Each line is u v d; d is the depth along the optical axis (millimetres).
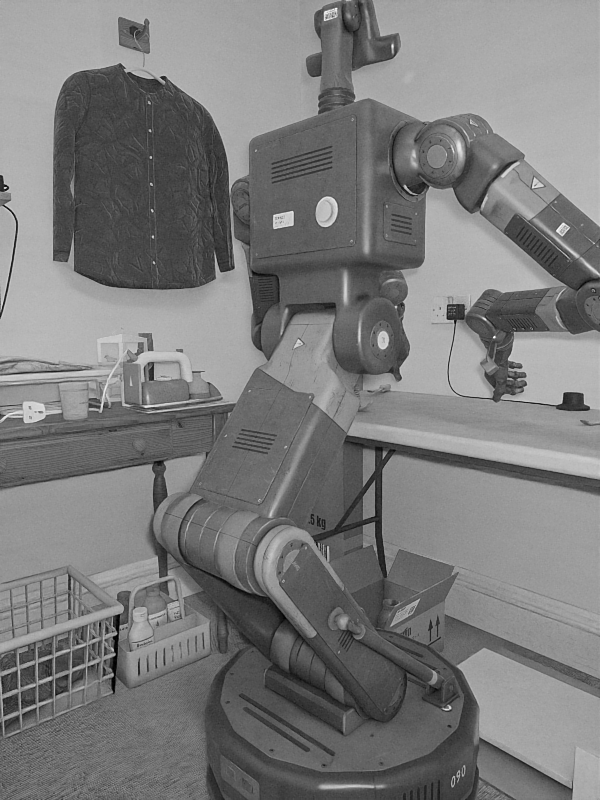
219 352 2190
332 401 947
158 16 1937
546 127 1629
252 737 1036
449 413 1515
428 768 966
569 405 1543
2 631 1687
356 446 2181
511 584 1823
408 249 997
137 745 1386
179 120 1919
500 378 1235
